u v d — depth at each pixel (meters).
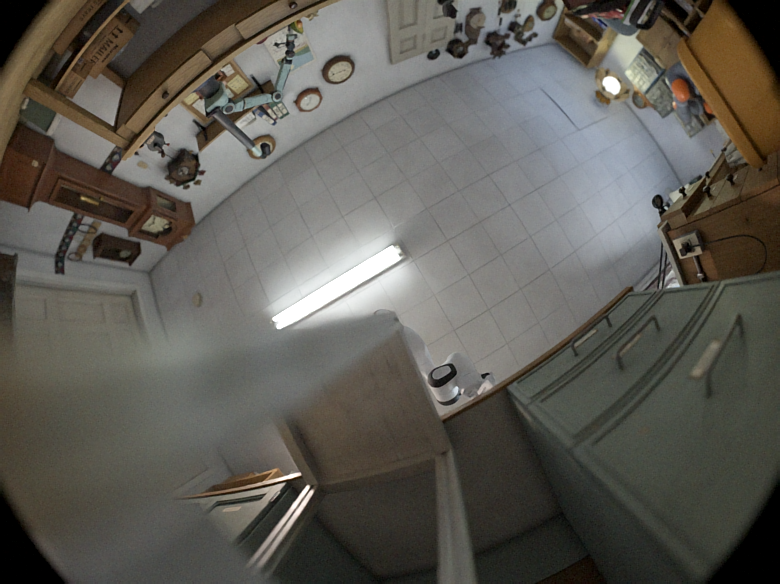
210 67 0.736
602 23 1.258
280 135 2.095
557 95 2.055
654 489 0.116
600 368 0.402
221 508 0.583
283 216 2.290
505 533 0.564
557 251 1.960
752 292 0.141
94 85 0.597
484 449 0.613
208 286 2.341
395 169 2.196
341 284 2.112
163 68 0.662
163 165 1.551
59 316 1.138
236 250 2.328
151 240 1.840
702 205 0.445
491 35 1.812
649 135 1.874
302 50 1.393
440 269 2.073
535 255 1.983
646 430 0.195
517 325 1.955
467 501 0.599
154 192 1.644
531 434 0.520
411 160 2.186
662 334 0.321
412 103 2.243
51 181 0.666
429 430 0.552
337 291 2.069
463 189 2.106
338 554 0.573
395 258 2.037
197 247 2.408
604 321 0.561
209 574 0.051
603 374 0.378
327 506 0.648
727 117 0.138
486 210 2.067
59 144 0.644
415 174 2.170
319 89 1.834
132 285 2.152
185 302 2.371
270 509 0.530
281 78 1.184
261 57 1.284
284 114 1.711
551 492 0.564
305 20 1.166
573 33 1.844
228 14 0.644
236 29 0.653
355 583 0.504
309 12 0.723
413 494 0.623
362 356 0.230
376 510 0.629
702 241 0.452
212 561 0.059
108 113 0.838
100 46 0.357
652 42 0.901
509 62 2.167
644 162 1.875
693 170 1.487
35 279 0.890
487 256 2.035
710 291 0.263
